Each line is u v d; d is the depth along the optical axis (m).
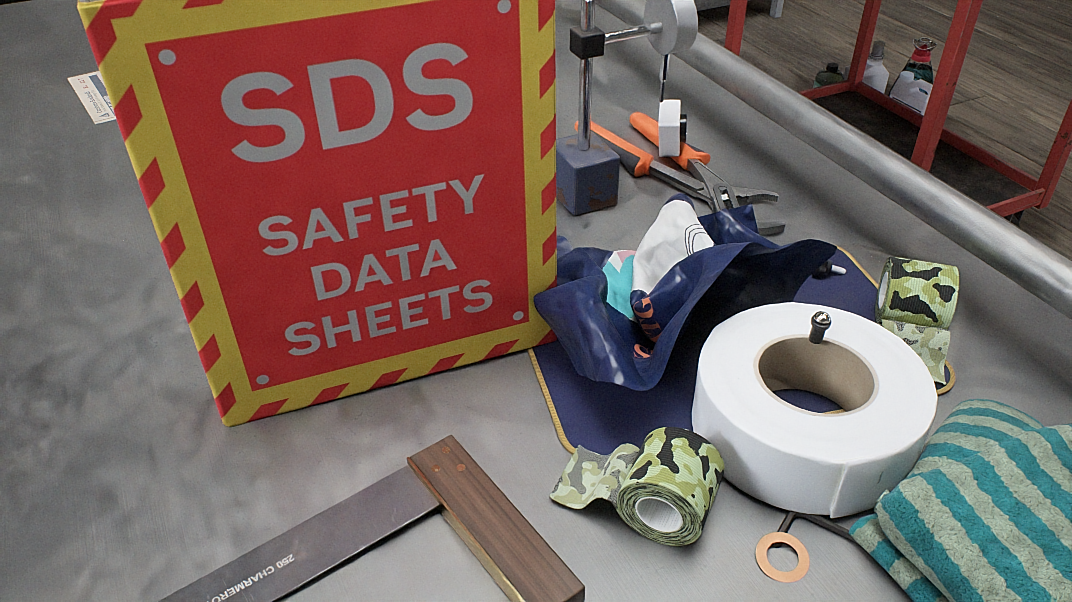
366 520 0.565
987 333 0.718
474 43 0.530
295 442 0.627
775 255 0.681
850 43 3.318
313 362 0.629
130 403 0.658
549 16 0.537
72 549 0.557
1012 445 0.545
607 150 0.844
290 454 0.618
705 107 1.035
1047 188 2.135
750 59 3.205
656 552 0.555
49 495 0.591
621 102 1.046
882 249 0.810
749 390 0.585
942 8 3.596
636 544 0.559
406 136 0.550
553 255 0.650
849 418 0.565
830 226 0.840
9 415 0.648
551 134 0.587
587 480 0.594
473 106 0.555
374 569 0.545
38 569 0.546
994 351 0.701
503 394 0.664
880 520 0.535
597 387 0.665
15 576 0.542
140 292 0.762
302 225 0.561
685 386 0.666
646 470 0.539
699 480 0.537
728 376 0.596
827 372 0.641
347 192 0.559
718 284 0.694
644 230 0.835
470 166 0.580
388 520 0.565
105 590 0.534
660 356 0.619
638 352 0.688
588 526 0.570
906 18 3.513
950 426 0.595
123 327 0.726
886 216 0.853
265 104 0.506
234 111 0.502
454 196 0.589
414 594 0.532
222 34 0.475
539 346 0.702
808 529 0.568
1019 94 2.977
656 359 0.628
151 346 0.708
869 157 0.783
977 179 2.236
